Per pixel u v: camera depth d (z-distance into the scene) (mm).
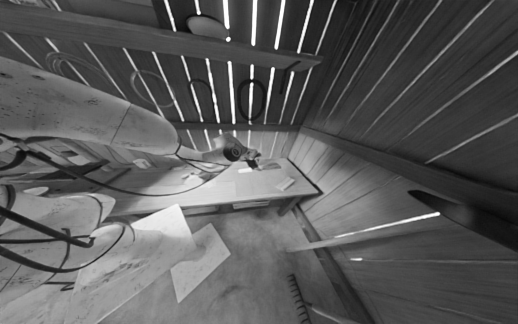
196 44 446
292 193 784
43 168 848
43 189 677
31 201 181
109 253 296
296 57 506
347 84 619
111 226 327
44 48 514
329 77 729
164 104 758
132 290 333
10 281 160
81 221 242
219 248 1013
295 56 502
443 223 307
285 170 1064
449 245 346
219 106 820
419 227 344
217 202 675
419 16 372
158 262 394
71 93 123
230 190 774
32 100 108
